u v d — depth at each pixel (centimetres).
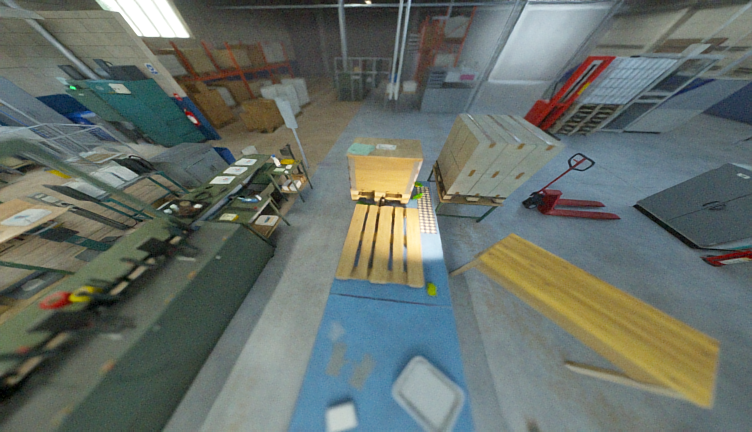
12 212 190.2
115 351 103.1
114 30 327.4
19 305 179.6
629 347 113.5
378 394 112.9
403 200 239.2
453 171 224.3
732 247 235.9
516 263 156.8
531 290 139.7
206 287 149.0
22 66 401.9
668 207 275.0
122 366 103.1
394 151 187.4
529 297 146.7
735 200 223.6
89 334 99.5
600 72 437.5
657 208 285.8
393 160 180.9
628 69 417.5
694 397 97.5
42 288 190.6
